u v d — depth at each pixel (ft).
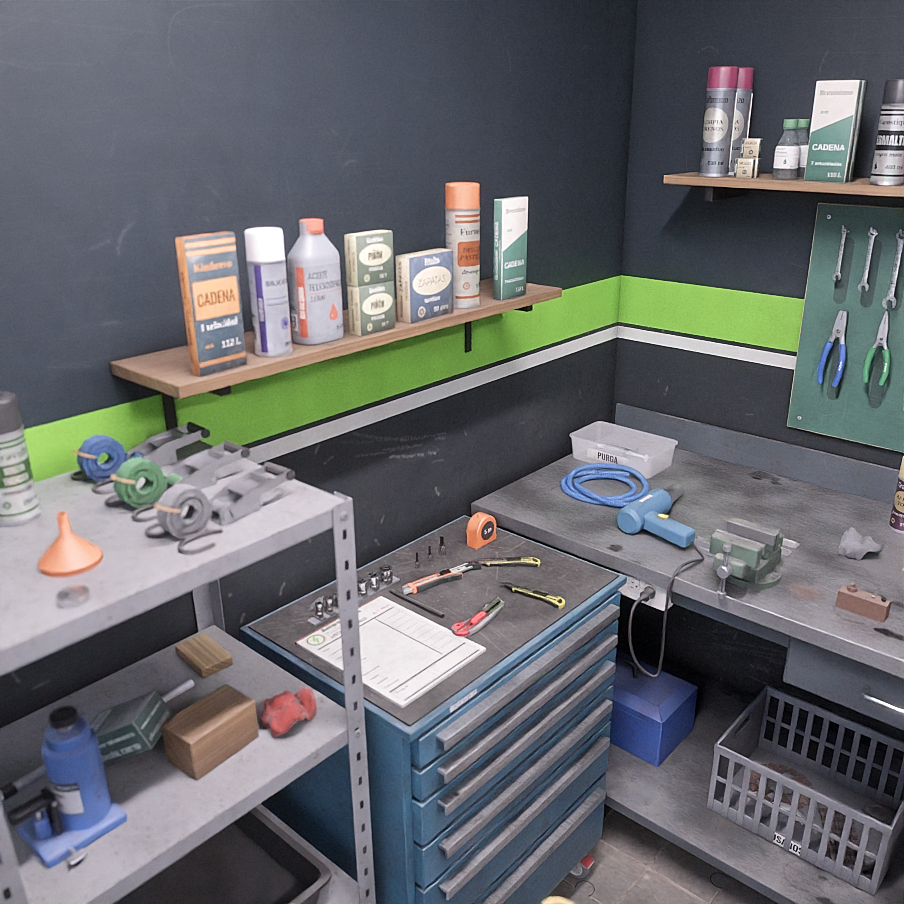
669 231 7.508
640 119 7.392
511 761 5.333
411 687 4.757
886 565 5.923
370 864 4.799
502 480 7.305
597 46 6.844
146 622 4.941
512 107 6.253
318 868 4.838
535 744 5.519
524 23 6.130
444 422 6.536
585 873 6.781
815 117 5.825
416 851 4.860
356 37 5.058
